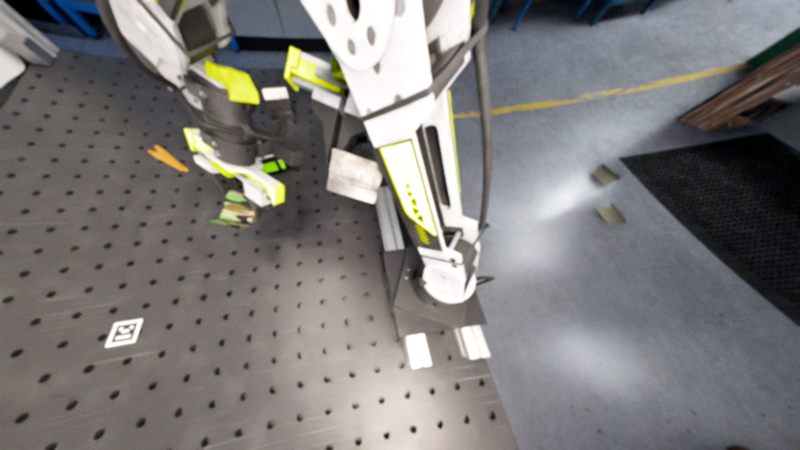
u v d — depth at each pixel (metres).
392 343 0.403
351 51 0.109
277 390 0.367
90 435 0.345
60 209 0.486
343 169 0.243
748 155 1.610
